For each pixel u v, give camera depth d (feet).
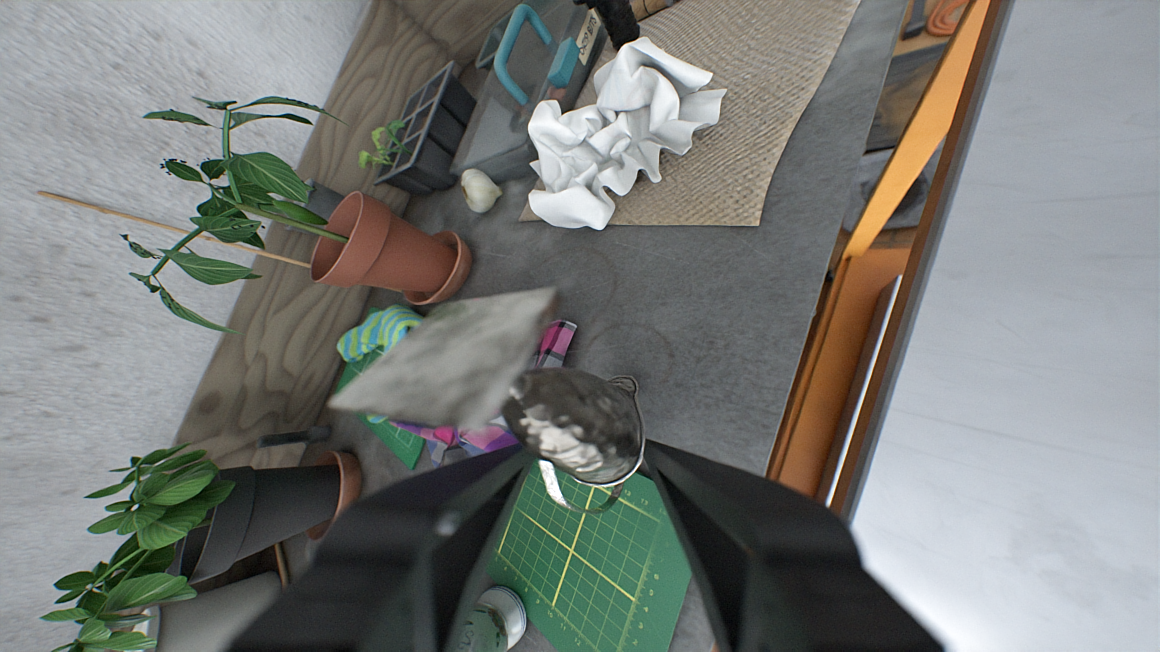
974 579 0.335
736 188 0.523
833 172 0.452
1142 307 0.320
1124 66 0.370
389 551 0.168
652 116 0.598
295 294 1.258
